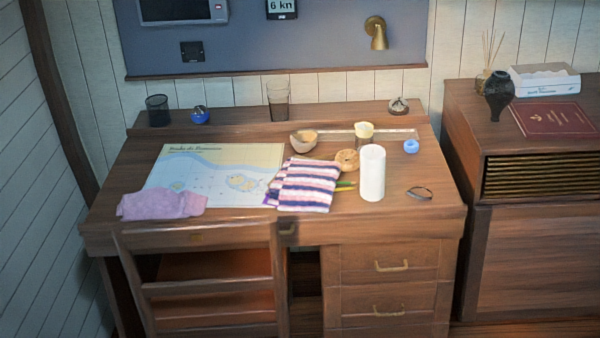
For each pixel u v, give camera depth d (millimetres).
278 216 1404
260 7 1744
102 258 1511
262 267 1660
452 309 2016
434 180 1546
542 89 1796
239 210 1455
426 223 1449
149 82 1908
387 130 1781
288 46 1810
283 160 1654
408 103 1944
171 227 1287
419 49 1835
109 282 1554
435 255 1541
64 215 1804
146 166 1646
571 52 1924
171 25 1759
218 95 1943
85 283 1864
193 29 1768
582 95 1809
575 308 1868
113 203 1496
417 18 1784
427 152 1670
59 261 1734
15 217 1540
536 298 1838
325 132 1781
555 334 1911
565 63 1888
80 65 1867
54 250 1715
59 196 1790
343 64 1849
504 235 1705
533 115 1680
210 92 1936
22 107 1620
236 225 1292
